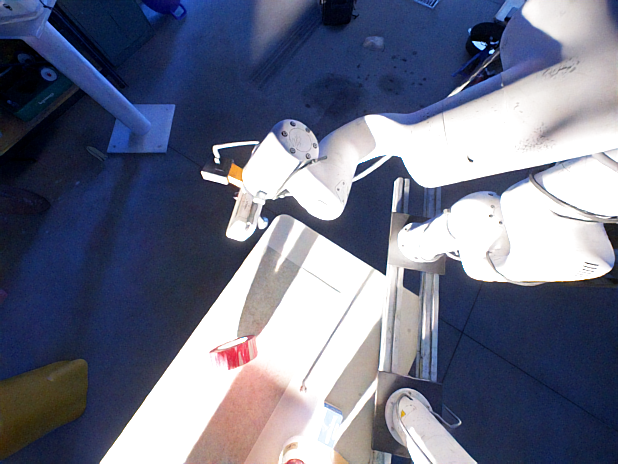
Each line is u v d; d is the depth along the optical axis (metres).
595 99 0.135
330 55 1.943
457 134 0.185
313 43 1.981
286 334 0.662
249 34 2.006
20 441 0.960
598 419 1.223
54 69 1.537
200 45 1.965
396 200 0.743
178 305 1.371
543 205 0.296
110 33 1.729
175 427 0.598
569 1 0.151
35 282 1.403
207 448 0.586
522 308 1.380
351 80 1.868
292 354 0.647
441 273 0.669
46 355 1.291
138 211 1.537
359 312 0.681
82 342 1.311
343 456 0.583
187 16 2.064
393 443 0.554
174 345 1.310
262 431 0.597
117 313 1.356
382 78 1.876
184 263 1.441
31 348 1.300
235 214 0.400
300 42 1.983
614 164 0.189
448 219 0.470
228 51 1.948
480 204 0.407
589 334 1.341
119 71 1.878
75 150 1.666
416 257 0.678
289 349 0.651
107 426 1.200
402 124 0.224
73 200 1.556
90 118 1.746
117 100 1.418
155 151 1.654
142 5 2.100
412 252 0.667
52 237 1.483
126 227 1.505
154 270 1.428
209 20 2.052
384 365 0.606
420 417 0.490
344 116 1.767
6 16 0.930
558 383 1.270
